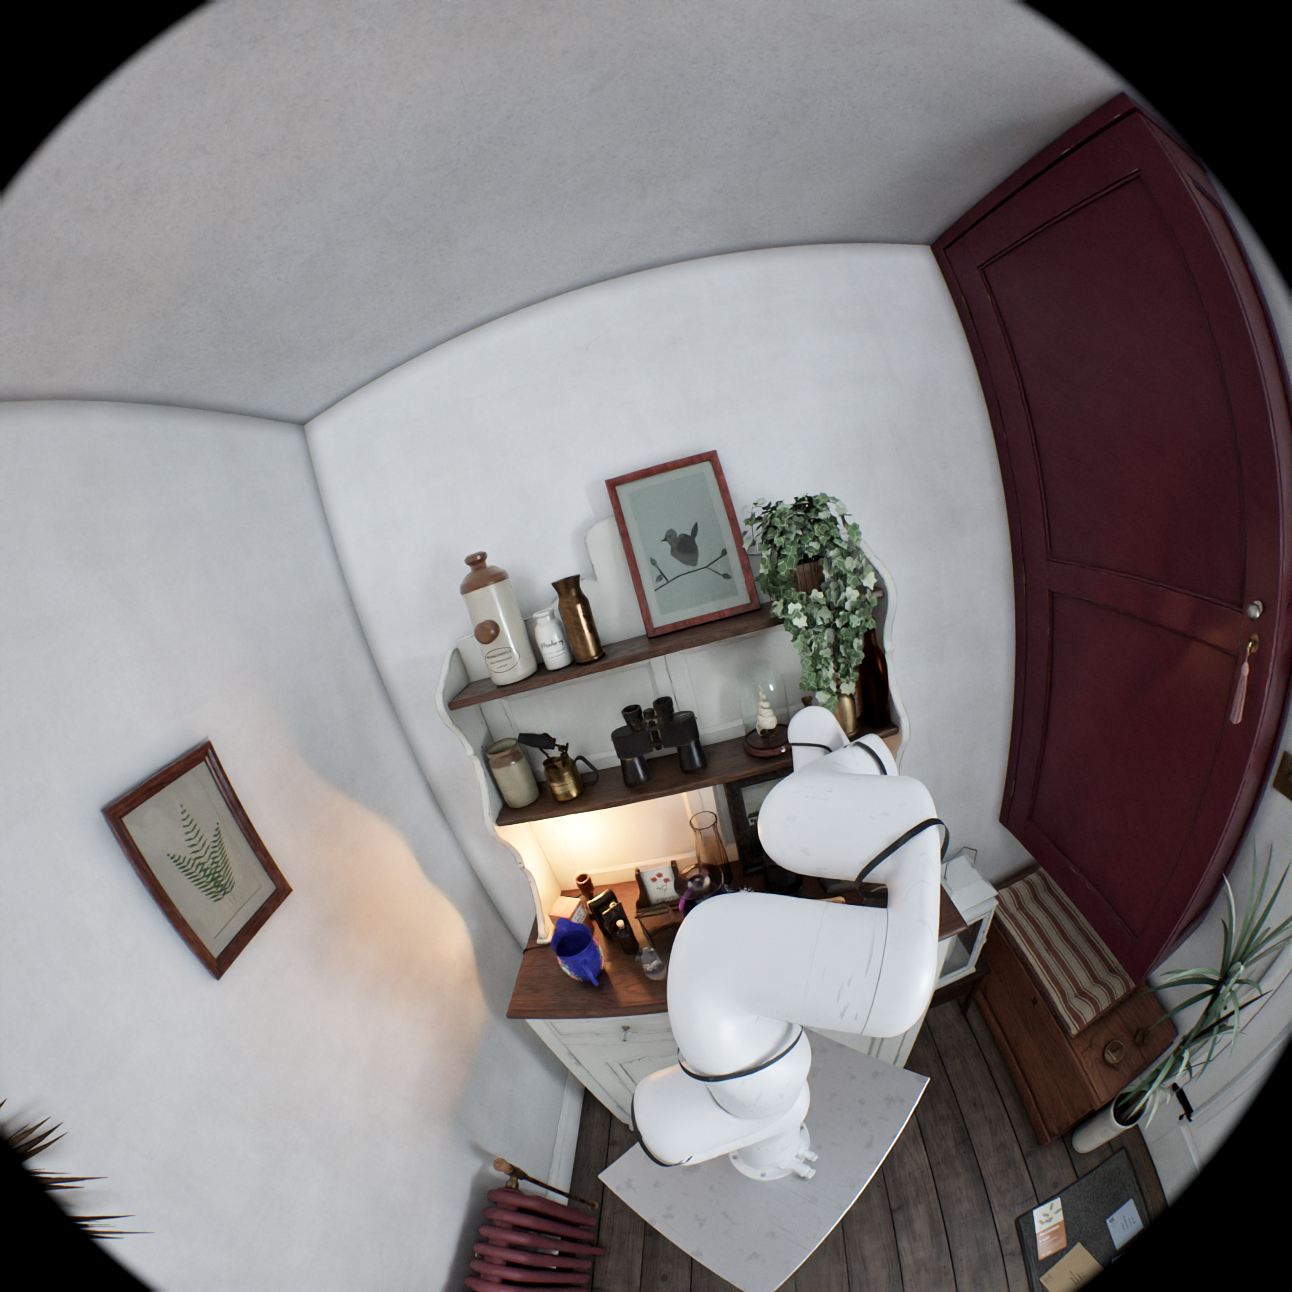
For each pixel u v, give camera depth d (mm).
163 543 490
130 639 418
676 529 851
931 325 690
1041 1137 408
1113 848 543
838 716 823
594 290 756
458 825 1190
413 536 952
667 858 1116
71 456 286
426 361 825
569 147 340
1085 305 319
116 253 134
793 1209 286
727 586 853
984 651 910
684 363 796
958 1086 789
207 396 533
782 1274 185
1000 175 278
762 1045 221
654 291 748
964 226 468
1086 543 568
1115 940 469
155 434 454
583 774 1039
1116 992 478
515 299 730
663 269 729
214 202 181
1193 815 313
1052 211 244
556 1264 438
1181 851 328
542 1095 1069
